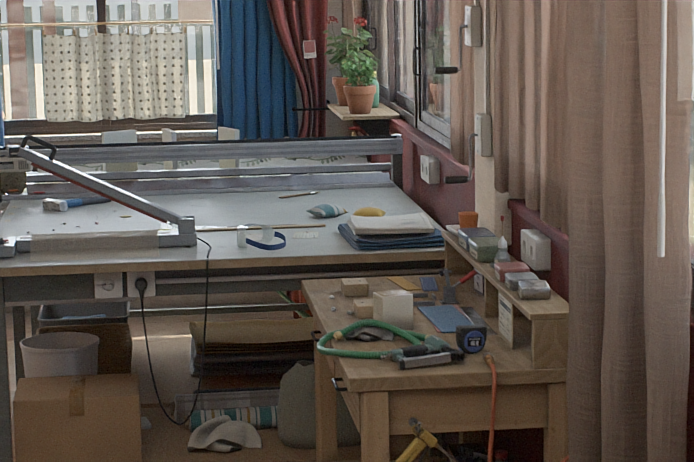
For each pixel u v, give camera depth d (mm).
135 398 5448
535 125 4349
